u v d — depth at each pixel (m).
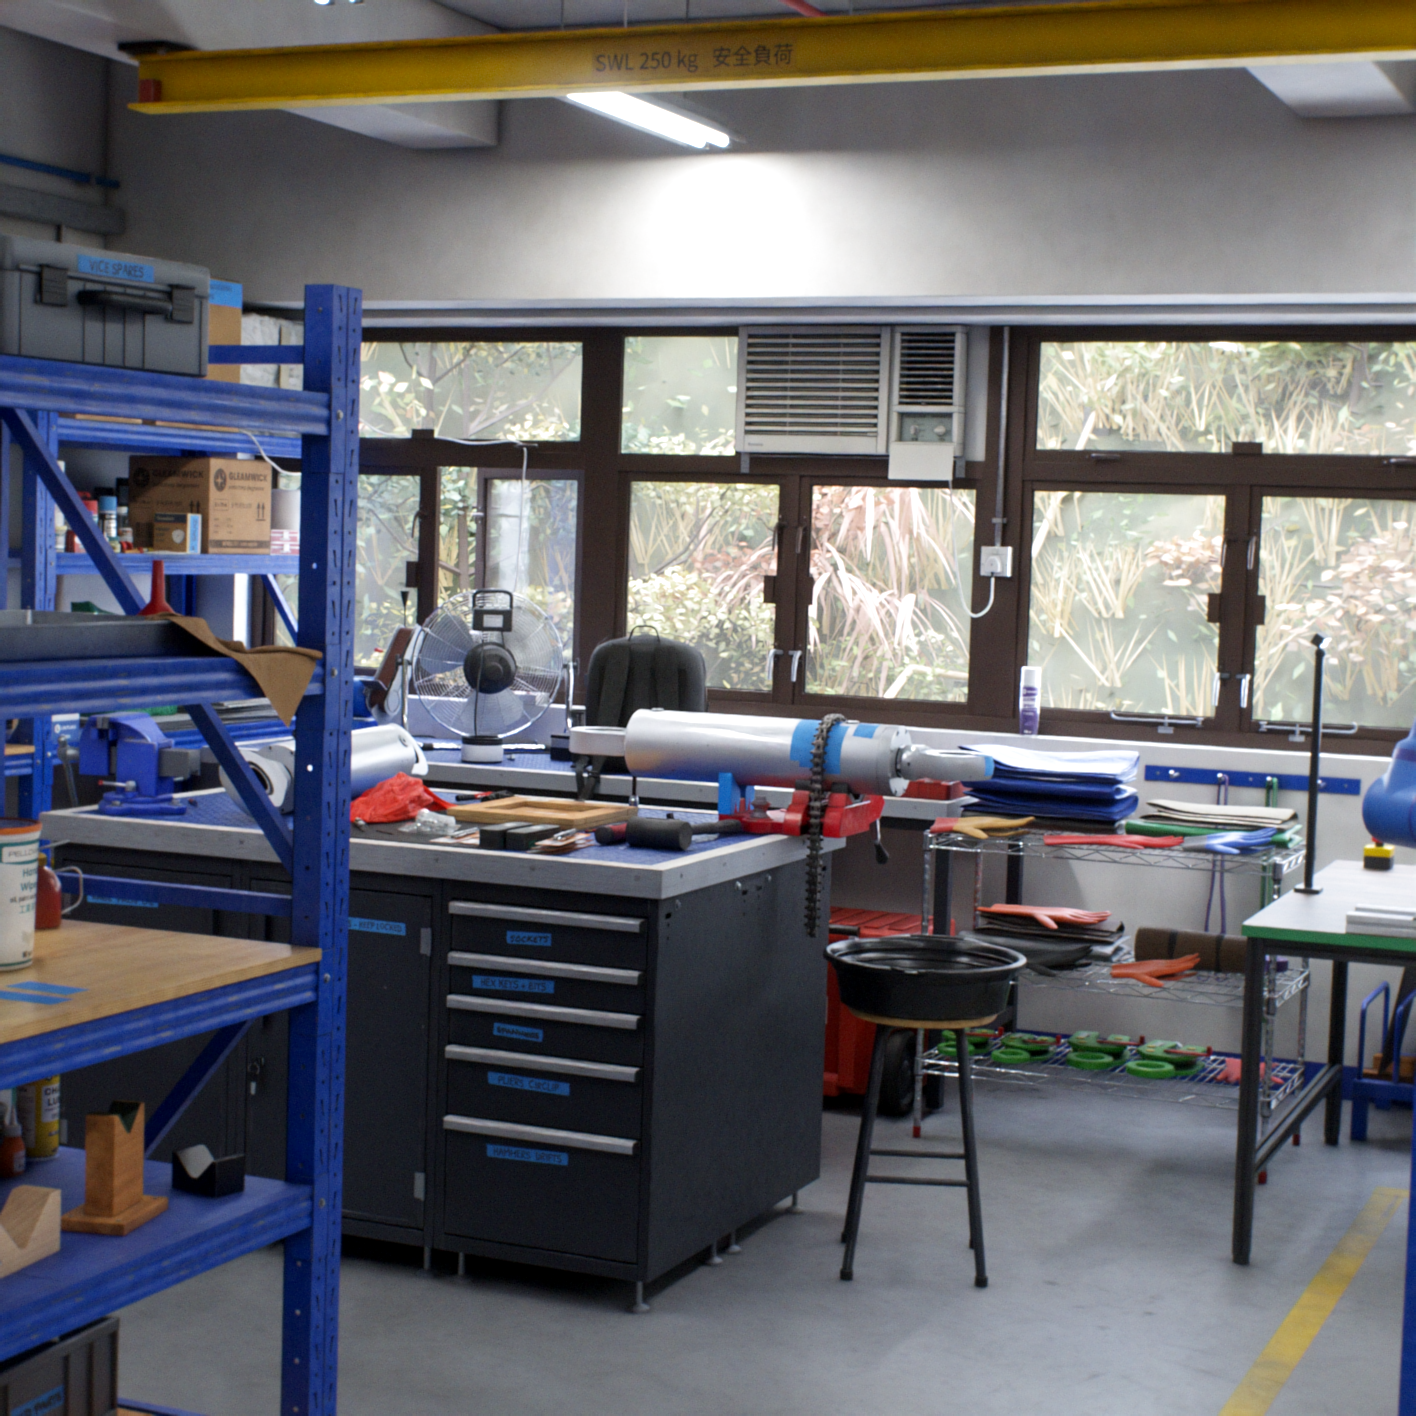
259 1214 3.651
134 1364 4.626
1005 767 6.629
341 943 3.815
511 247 7.623
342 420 3.726
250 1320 4.902
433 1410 4.437
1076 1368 4.778
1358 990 7.178
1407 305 6.835
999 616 7.650
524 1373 4.647
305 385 3.717
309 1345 3.800
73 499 3.935
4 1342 3.143
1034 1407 4.555
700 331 7.997
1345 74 6.035
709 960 5.171
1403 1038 7.134
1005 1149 6.487
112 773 5.587
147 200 8.141
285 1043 5.288
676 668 7.228
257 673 3.545
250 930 5.308
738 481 7.984
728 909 5.248
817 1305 5.117
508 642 7.922
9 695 3.075
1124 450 7.497
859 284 7.185
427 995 5.144
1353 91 6.252
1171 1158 6.450
